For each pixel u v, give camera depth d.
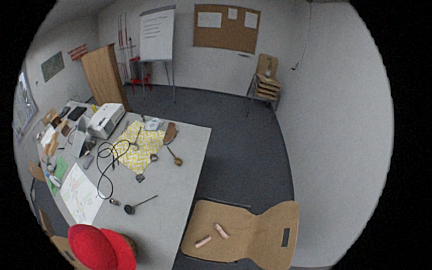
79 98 1.823
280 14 1.129
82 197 0.333
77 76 1.739
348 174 0.336
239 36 1.669
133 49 2.180
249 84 2.283
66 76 1.363
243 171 1.321
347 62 0.348
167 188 0.486
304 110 1.167
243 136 1.729
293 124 1.411
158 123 0.746
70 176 0.384
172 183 0.506
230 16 1.441
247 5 1.218
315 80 0.920
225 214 0.622
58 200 0.215
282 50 1.600
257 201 1.043
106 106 0.745
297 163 1.135
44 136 0.503
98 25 1.597
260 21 1.357
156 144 0.659
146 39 1.602
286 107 1.679
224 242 0.479
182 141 0.691
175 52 2.142
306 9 0.631
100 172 0.478
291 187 1.090
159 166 0.564
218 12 1.430
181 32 1.825
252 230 0.500
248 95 2.458
